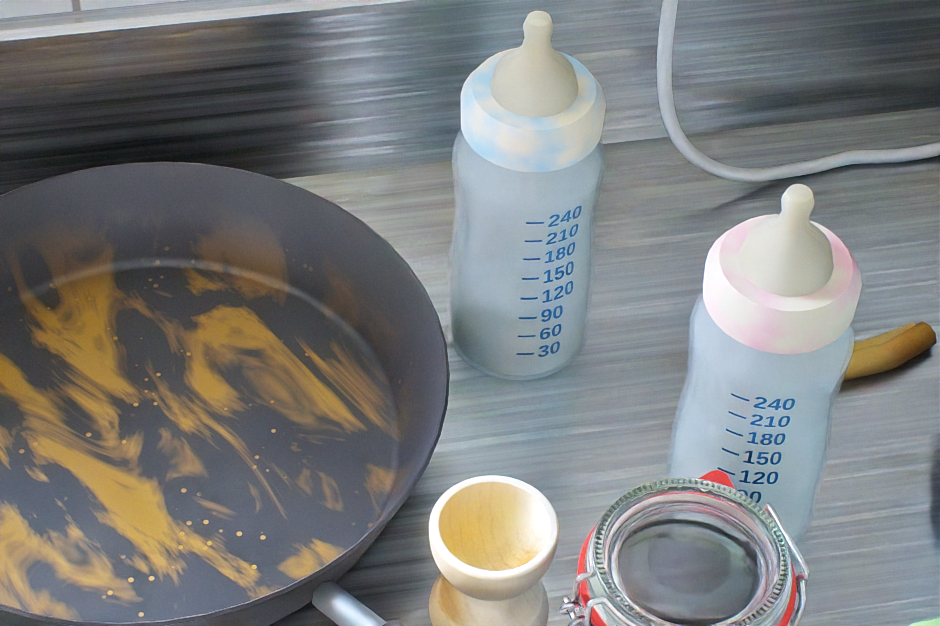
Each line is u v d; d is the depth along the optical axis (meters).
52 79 0.942
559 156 0.838
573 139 0.835
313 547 0.863
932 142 1.040
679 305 0.964
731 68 1.013
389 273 0.916
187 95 0.963
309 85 0.972
